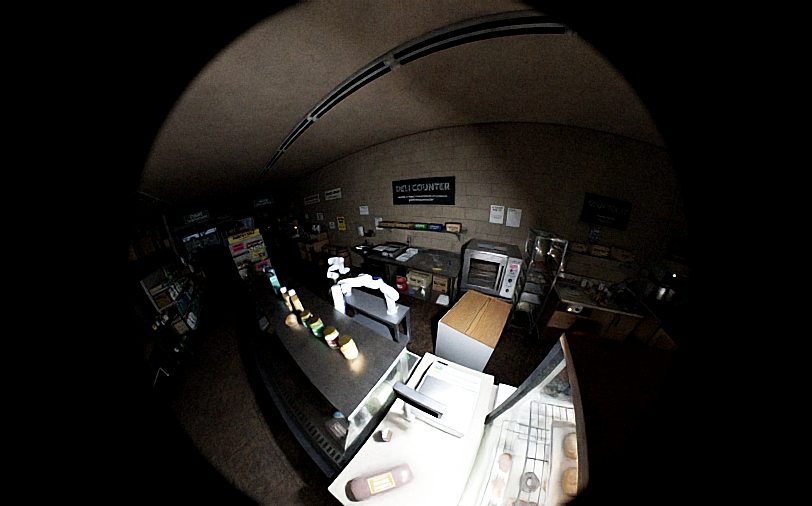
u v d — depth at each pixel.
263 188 4.322
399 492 0.294
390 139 2.457
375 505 0.232
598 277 1.515
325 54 0.485
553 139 1.280
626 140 0.666
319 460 0.430
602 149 0.939
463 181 2.205
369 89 0.996
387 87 0.997
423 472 0.379
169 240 1.992
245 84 0.432
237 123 0.792
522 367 1.539
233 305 2.666
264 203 4.308
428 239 2.944
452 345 1.536
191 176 1.136
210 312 2.262
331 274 1.493
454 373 0.824
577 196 1.396
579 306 1.333
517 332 2.095
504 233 2.188
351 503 0.226
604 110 0.537
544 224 1.805
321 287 3.620
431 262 2.636
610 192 1.083
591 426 0.093
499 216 2.129
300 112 1.098
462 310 1.660
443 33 0.388
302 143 1.913
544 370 0.329
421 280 2.981
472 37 0.375
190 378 0.825
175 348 0.910
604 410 0.101
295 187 4.950
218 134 0.764
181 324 1.319
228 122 0.701
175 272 1.491
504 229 2.165
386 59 0.600
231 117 0.666
